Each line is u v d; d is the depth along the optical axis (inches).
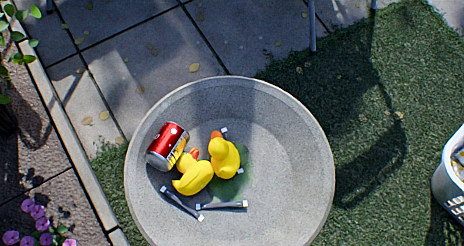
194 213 39.27
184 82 70.02
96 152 65.07
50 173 62.99
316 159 39.88
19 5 75.30
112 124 66.97
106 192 62.82
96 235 59.76
